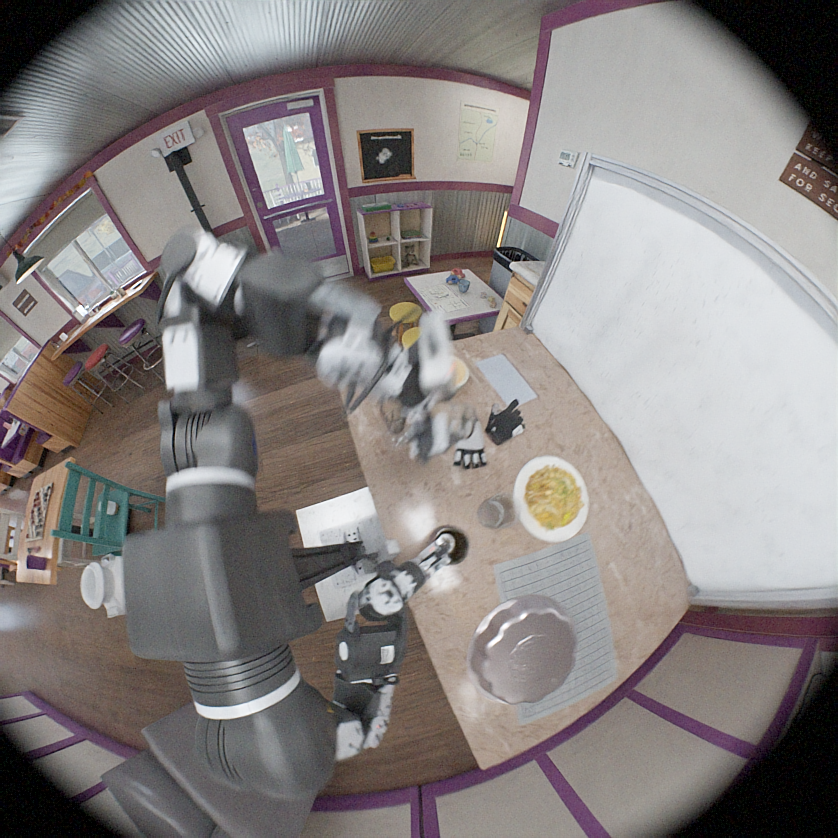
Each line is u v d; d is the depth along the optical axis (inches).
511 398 27.30
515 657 12.27
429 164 66.98
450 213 88.15
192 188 44.90
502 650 12.77
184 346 6.96
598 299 20.55
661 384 16.22
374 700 7.09
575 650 11.59
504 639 13.26
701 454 12.63
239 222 64.19
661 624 11.30
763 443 6.56
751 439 7.63
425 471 23.37
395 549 13.39
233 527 5.69
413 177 69.03
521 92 39.94
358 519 32.19
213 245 6.06
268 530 7.57
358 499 33.74
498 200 85.46
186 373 7.14
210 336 7.55
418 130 54.14
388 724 24.69
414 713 26.05
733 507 9.10
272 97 32.48
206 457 7.27
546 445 23.96
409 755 20.04
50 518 18.63
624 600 14.03
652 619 11.98
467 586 17.42
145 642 2.78
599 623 13.41
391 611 9.94
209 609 3.63
